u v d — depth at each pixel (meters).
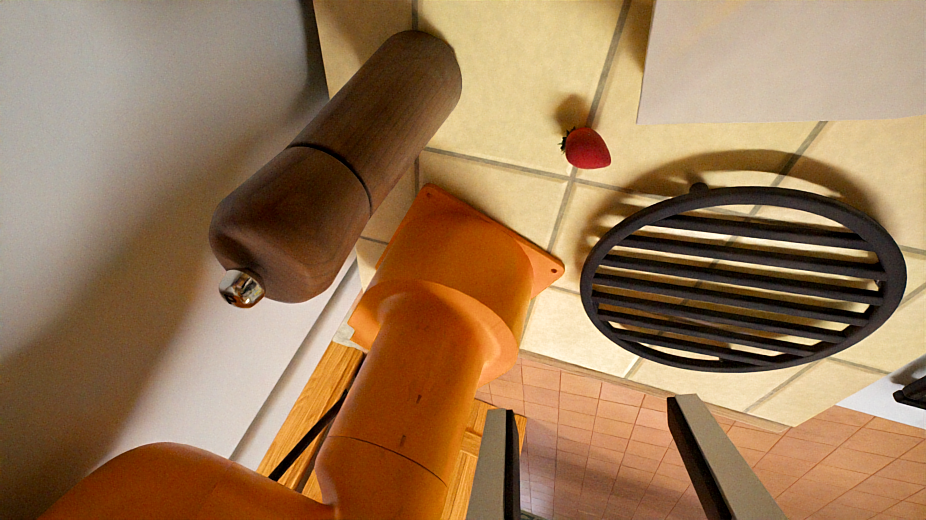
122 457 0.184
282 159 0.149
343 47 0.255
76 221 0.173
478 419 2.487
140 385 0.225
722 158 0.229
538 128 0.252
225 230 0.131
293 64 0.284
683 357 0.336
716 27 0.154
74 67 0.158
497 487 0.096
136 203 0.197
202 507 0.173
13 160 0.147
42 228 0.161
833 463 1.897
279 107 0.281
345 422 0.233
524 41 0.220
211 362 0.277
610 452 2.527
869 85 0.152
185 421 0.267
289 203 0.133
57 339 0.177
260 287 0.134
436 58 0.219
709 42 0.158
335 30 0.249
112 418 0.213
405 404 0.233
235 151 0.252
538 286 0.342
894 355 0.285
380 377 0.247
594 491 3.059
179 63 0.201
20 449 0.173
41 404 0.177
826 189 0.224
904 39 0.140
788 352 0.290
